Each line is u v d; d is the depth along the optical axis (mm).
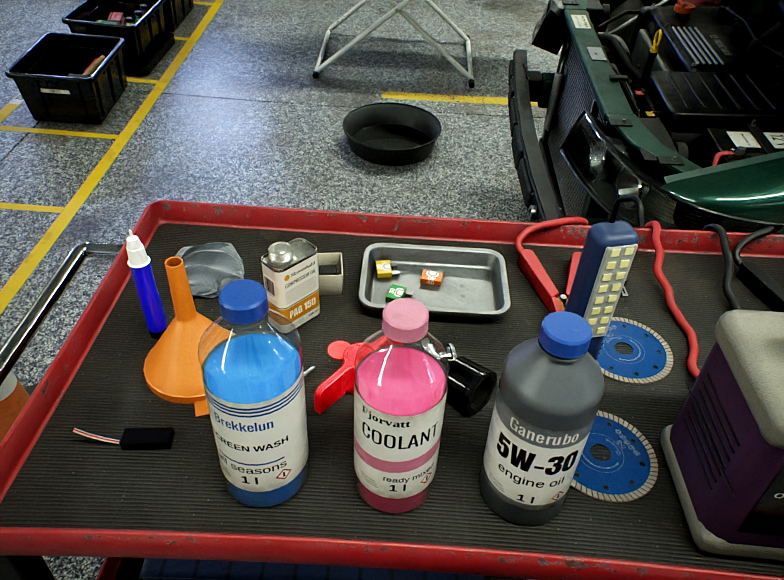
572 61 2130
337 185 2680
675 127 1667
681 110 1652
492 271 941
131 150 2803
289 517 652
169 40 3572
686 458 669
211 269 883
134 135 2897
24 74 2770
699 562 640
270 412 563
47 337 1985
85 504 657
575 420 548
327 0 4291
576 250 998
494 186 2723
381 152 2750
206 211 994
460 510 665
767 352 566
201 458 698
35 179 2603
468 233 999
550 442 564
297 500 666
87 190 2565
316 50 3695
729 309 911
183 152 2814
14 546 613
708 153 1623
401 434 569
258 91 3283
